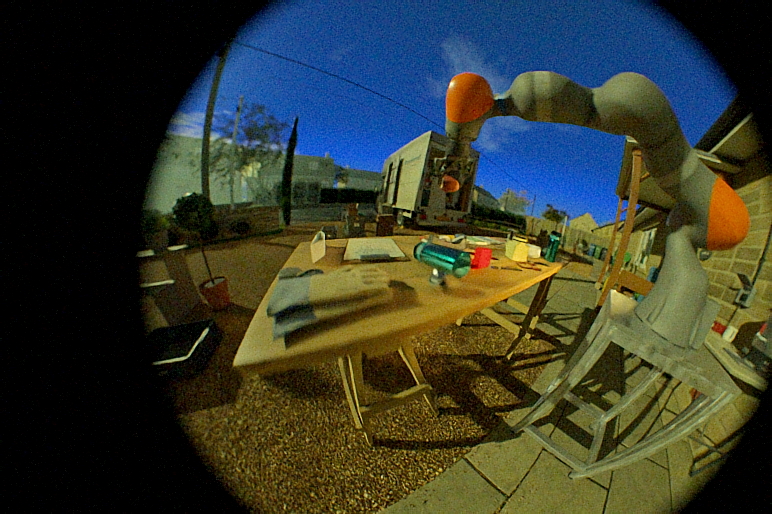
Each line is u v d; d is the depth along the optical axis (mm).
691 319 142
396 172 5194
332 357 158
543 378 893
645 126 110
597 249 9838
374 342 204
